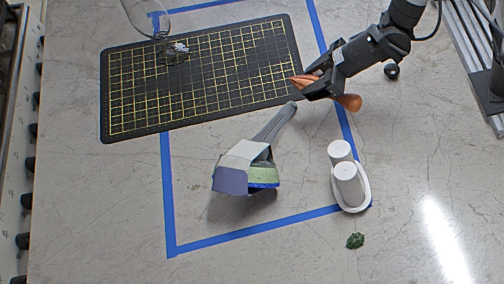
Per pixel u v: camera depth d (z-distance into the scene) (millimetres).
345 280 907
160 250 929
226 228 953
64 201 975
